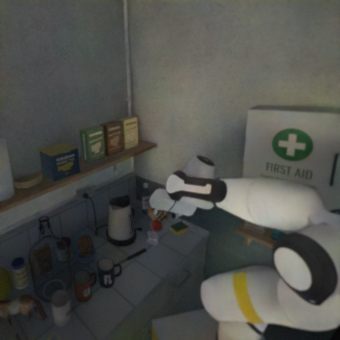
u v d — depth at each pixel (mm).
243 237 1203
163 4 1273
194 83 1235
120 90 1523
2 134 1088
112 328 889
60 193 1344
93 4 1295
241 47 1029
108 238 1346
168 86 1362
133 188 1739
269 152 927
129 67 1514
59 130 1278
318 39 832
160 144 1498
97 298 1014
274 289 525
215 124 1195
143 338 1069
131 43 1503
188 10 1175
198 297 1412
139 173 1700
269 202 507
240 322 692
